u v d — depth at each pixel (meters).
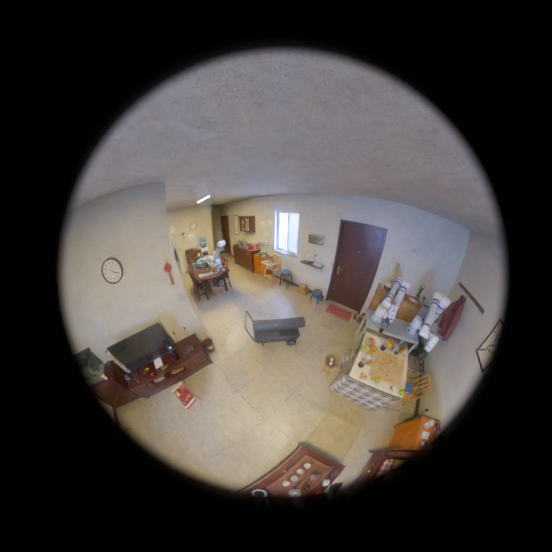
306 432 0.792
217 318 2.635
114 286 0.640
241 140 0.518
